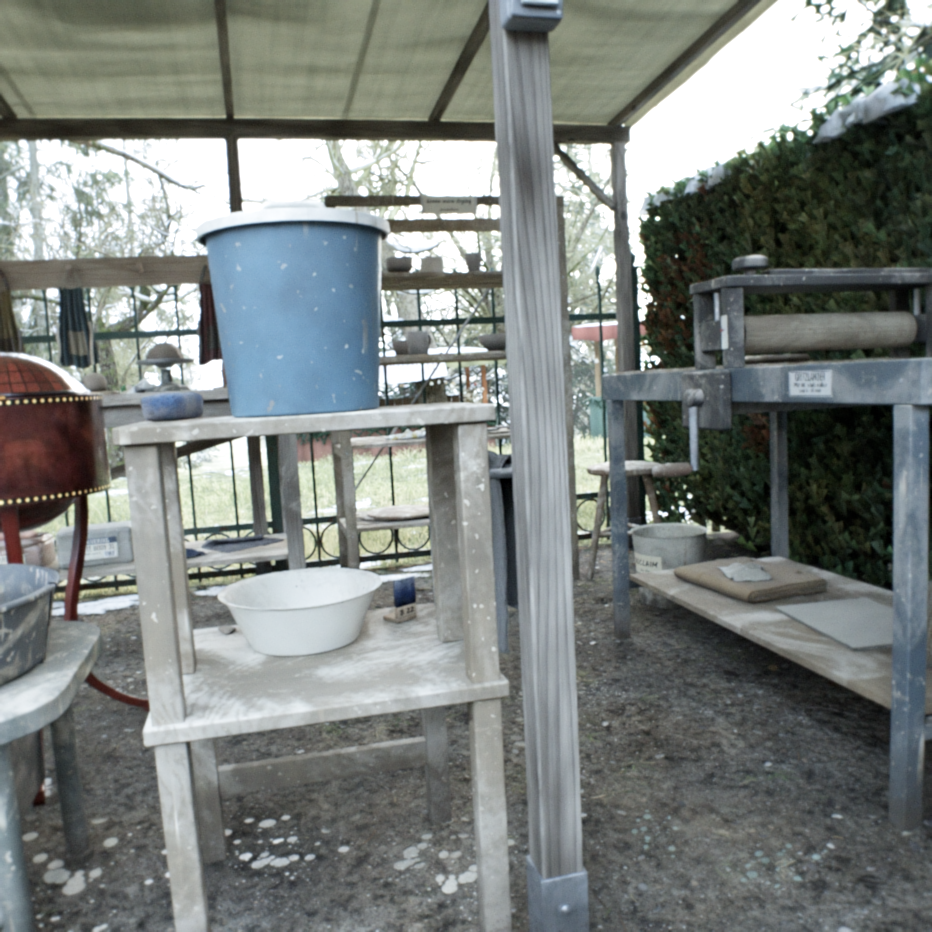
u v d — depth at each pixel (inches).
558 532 41.93
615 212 148.22
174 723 40.49
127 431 38.43
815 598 85.42
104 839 60.50
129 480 39.01
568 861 43.74
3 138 123.31
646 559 113.92
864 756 66.94
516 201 39.92
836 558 111.50
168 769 40.61
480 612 43.80
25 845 59.93
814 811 59.10
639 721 76.96
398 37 110.32
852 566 107.96
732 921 47.63
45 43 103.75
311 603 57.35
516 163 39.75
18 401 66.60
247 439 135.55
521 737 75.03
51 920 50.80
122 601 133.34
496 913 45.60
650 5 105.59
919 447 52.98
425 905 51.03
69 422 69.97
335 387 41.61
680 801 61.46
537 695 42.46
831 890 49.79
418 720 80.19
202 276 130.20
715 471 135.90
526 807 62.47
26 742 52.41
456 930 48.44
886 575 102.85
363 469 312.19
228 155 130.92
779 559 103.83
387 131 136.56
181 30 104.77
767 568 92.96
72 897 53.24
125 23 101.00
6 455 66.36
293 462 113.83
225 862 56.88
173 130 128.60
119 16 99.14
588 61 121.50
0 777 42.48
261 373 41.06
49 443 68.43
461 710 82.10
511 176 39.80
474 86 129.77
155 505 39.40
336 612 49.58
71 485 70.15
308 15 102.81
